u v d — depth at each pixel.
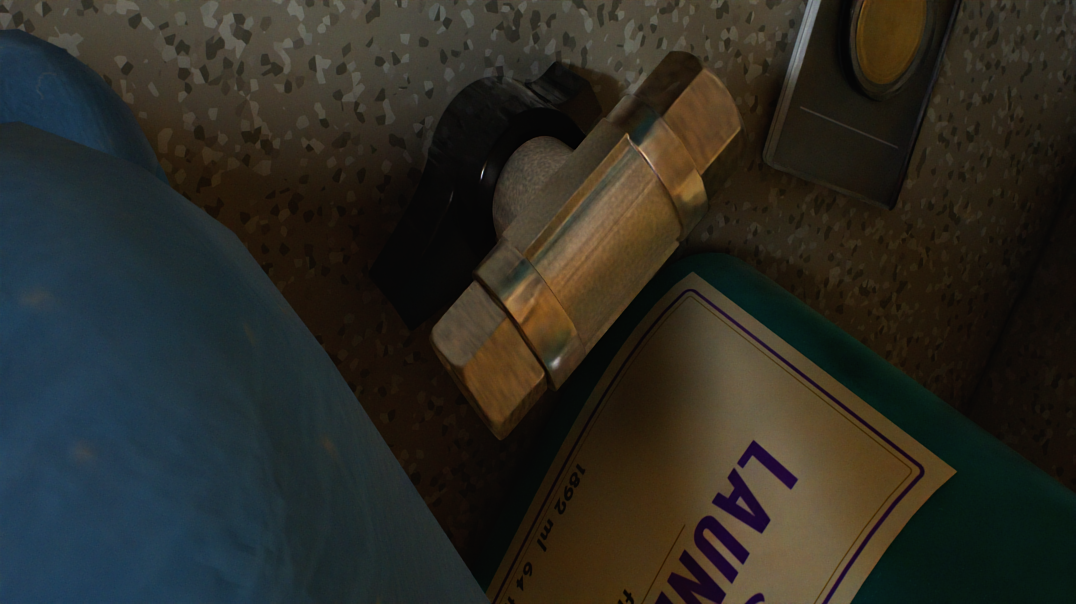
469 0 0.289
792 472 0.274
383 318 0.303
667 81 0.263
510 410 0.252
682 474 0.293
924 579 0.243
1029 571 0.234
